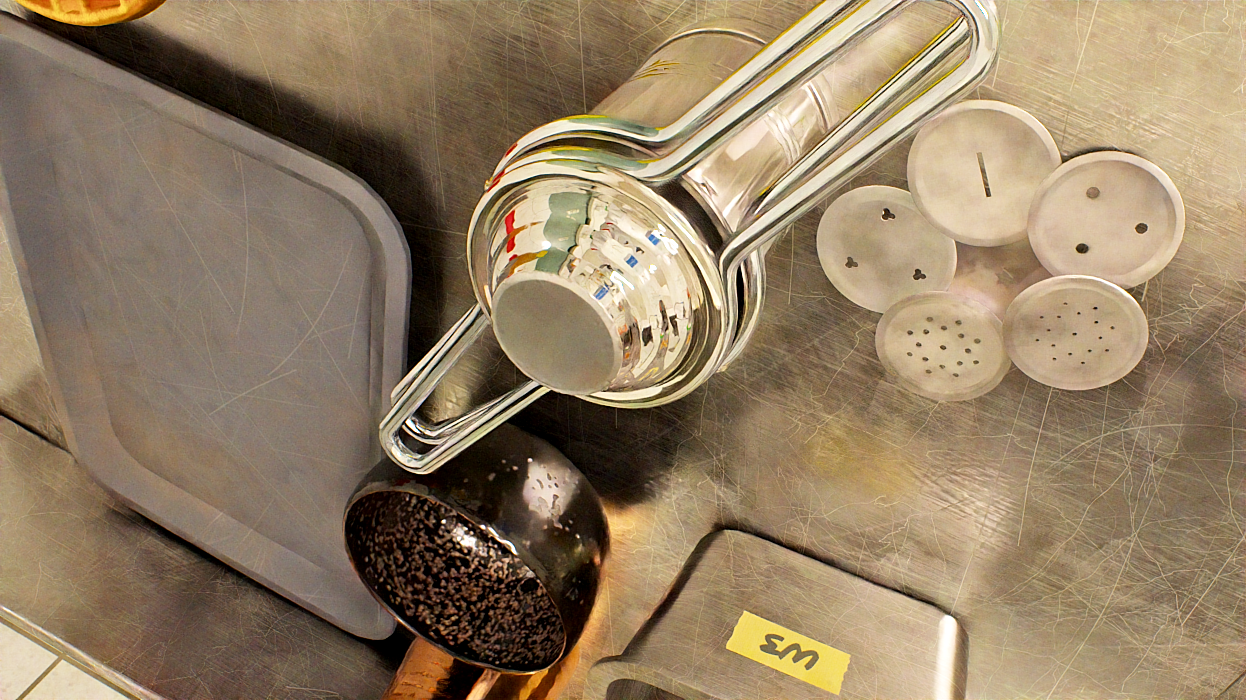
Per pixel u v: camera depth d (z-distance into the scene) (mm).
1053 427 376
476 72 365
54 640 564
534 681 528
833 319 380
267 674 589
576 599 420
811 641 418
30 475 638
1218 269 317
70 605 582
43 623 568
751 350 401
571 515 423
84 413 598
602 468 473
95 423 608
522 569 501
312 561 618
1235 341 330
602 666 389
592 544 432
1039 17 290
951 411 387
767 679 397
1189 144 297
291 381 511
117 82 402
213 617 606
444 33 360
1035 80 302
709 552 449
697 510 468
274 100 405
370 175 412
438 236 420
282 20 379
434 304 445
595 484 481
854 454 416
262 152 398
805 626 424
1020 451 388
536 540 404
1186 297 327
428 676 503
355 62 380
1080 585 419
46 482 638
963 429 390
